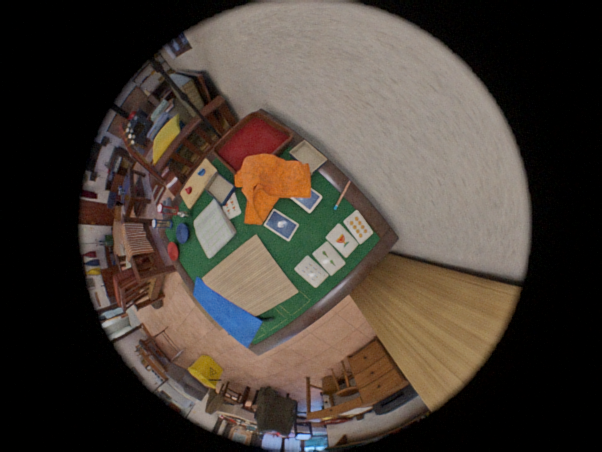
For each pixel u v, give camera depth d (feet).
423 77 0.177
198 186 1.324
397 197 1.054
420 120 0.394
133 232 2.096
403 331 0.759
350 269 1.347
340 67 0.428
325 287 1.339
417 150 0.558
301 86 0.773
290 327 1.317
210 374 2.567
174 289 3.627
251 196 1.193
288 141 1.274
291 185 1.278
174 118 1.802
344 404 1.425
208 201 1.365
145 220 3.016
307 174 1.262
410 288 1.100
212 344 3.546
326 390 2.654
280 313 1.325
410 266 1.346
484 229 0.326
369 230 1.361
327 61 0.425
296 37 0.285
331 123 0.983
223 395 2.161
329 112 0.877
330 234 1.358
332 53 0.347
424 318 0.683
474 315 0.249
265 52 0.495
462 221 0.510
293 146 1.391
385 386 1.403
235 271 1.323
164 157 1.801
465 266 0.605
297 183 1.262
